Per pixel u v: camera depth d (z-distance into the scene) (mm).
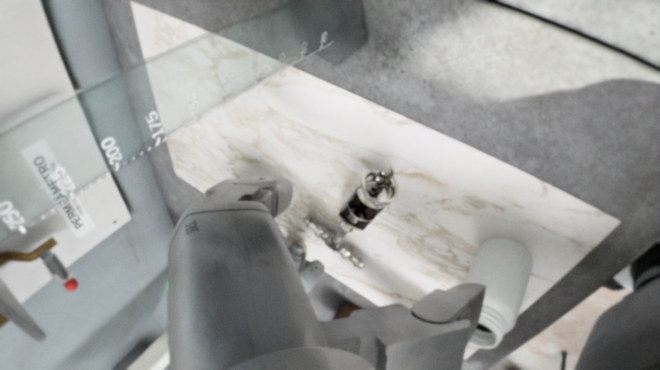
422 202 333
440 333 113
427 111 275
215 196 152
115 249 683
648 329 267
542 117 228
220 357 76
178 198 679
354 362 74
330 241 435
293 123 368
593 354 316
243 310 87
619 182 222
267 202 172
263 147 422
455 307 130
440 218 332
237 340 80
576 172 236
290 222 492
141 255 759
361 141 330
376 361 111
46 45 393
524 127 239
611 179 224
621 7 168
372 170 327
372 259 434
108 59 492
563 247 275
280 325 86
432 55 246
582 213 249
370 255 432
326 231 441
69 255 570
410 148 304
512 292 264
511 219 289
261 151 430
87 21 438
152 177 682
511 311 256
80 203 545
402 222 365
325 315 617
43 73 407
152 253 788
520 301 269
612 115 202
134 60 473
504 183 273
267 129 398
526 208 275
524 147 248
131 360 867
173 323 89
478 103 248
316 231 439
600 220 244
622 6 167
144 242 748
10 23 344
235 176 501
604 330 325
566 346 1588
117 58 498
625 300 327
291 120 367
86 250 598
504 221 294
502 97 236
